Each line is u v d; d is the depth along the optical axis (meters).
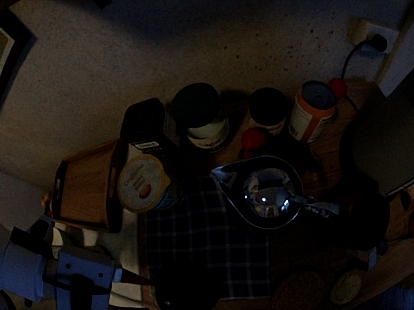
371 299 0.328
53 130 0.408
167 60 0.265
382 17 0.088
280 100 0.209
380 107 0.126
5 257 0.059
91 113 0.371
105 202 0.329
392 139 0.098
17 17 0.081
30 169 0.731
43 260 0.106
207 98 0.220
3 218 0.658
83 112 0.362
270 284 0.192
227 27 0.210
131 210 0.208
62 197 0.464
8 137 0.374
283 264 0.200
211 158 0.319
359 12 0.112
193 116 0.215
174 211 0.298
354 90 0.257
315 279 0.162
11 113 0.275
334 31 0.177
